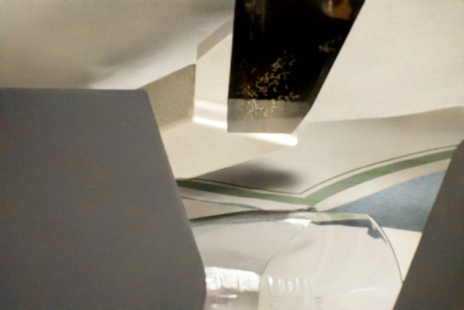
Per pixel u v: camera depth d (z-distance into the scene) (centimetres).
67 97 8.9
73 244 7.3
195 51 31.3
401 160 42.7
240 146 29.9
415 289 10.2
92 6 28.2
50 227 7.4
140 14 28.7
